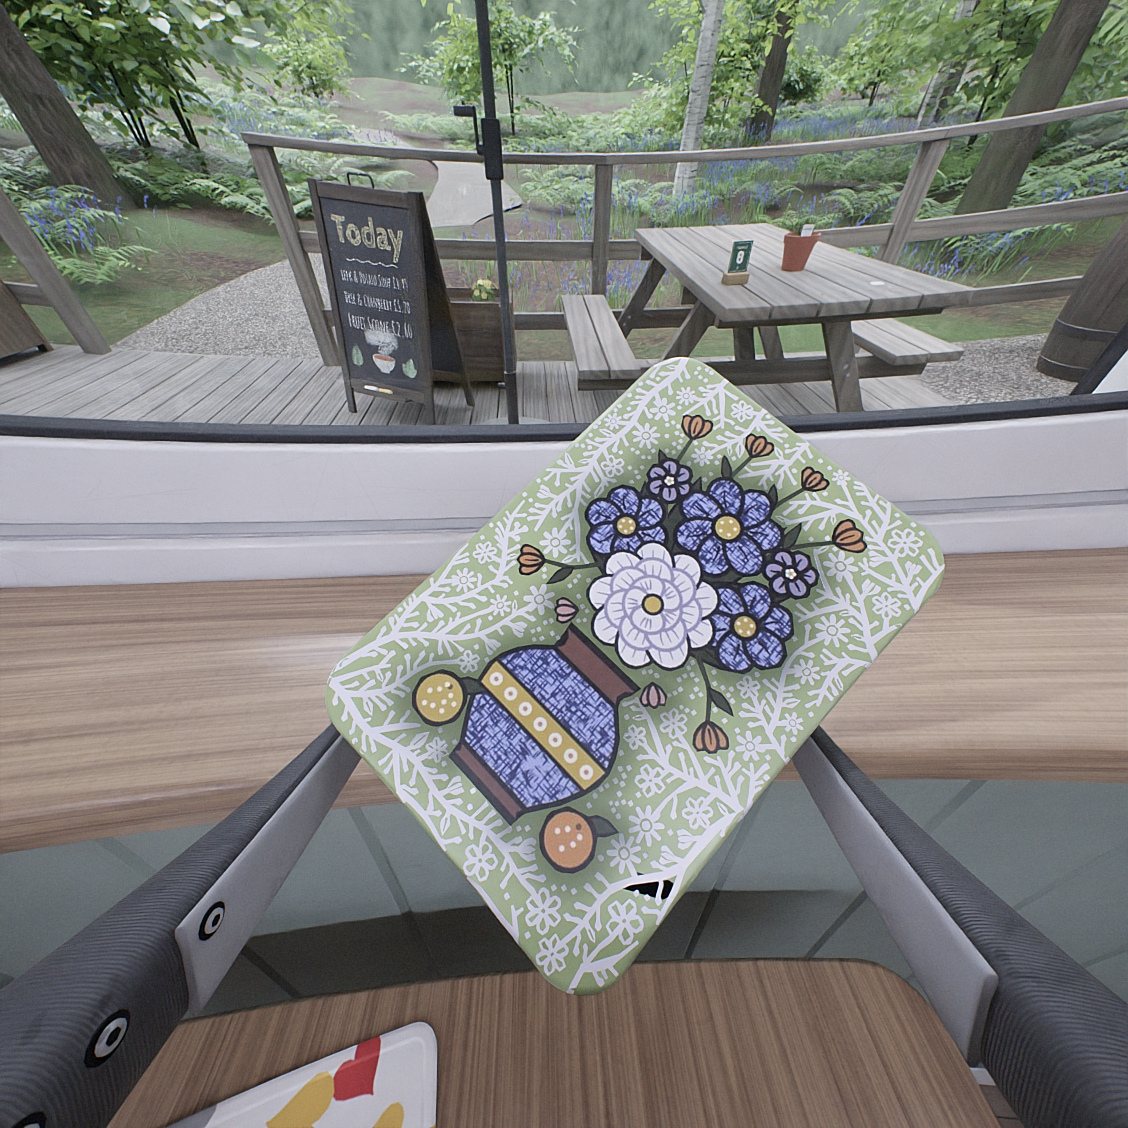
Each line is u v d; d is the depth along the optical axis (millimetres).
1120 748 177
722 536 96
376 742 87
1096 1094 53
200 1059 292
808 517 96
